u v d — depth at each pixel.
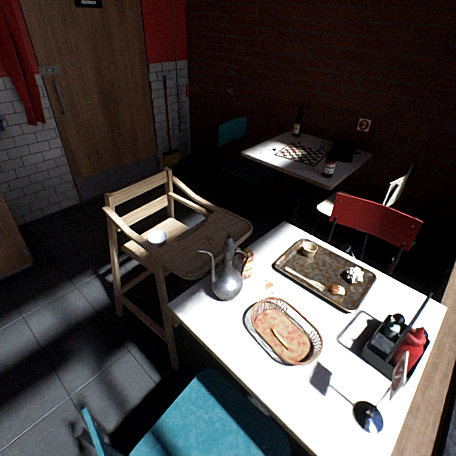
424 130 1.858
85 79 2.366
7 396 1.399
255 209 2.819
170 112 3.124
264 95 2.557
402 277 1.988
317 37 2.070
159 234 1.446
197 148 3.487
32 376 1.478
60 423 1.318
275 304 0.948
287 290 1.029
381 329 0.911
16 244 1.936
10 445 1.245
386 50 1.826
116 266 1.516
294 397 0.742
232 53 2.607
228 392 1.018
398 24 1.734
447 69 1.664
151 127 3.023
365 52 1.906
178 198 1.537
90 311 1.805
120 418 1.343
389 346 0.865
